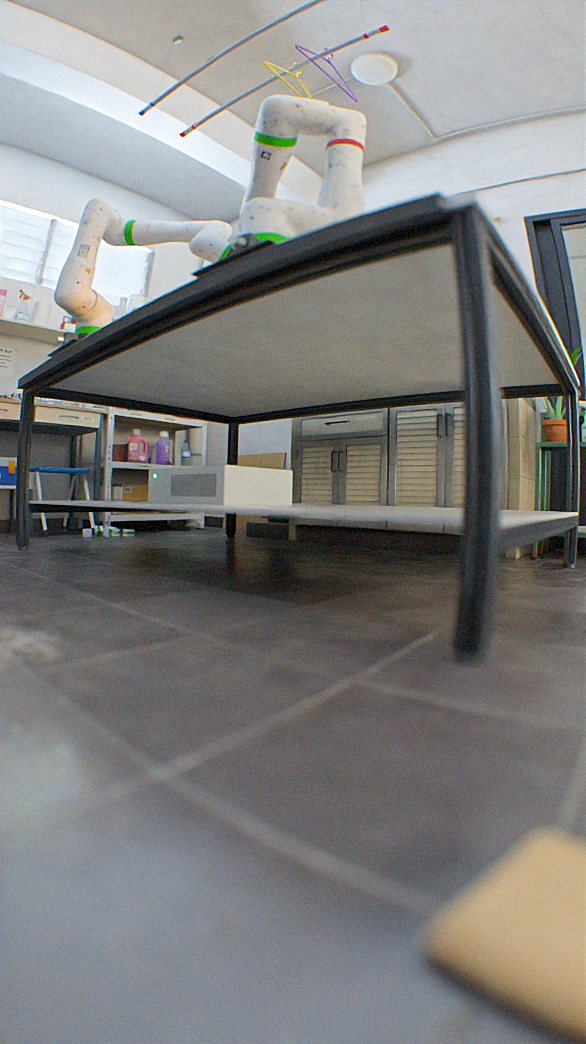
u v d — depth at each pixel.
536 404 2.175
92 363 1.366
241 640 0.745
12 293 2.393
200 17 1.220
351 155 0.928
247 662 0.640
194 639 0.738
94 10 1.034
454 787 0.324
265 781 0.340
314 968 0.146
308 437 2.504
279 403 2.278
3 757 0.321
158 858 0.231
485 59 1.443
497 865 0.221
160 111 1.714
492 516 0.602
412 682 0.568
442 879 0.215
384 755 0.385
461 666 0.621
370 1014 0.113
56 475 2.821
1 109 1.644
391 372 1.643
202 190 3.010
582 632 0.756
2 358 2.426
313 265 0.775
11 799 0.264
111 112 1.657
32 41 1.017
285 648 0.710
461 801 0.302
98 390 1.915
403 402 2.012
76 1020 0.091
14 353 2.485
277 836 0.266
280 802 0.310
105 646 0.668
